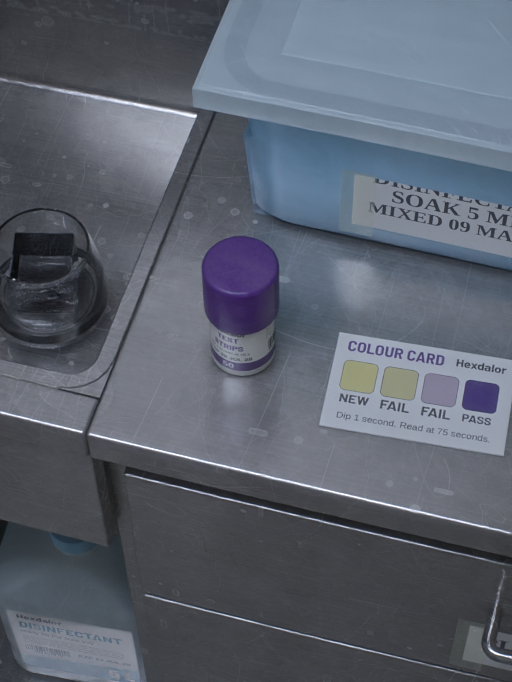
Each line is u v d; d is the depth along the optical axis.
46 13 1.480
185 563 1.210
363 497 1.049
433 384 1.094
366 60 1.050
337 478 1.057
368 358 1.107
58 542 1.552
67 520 1.198
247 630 1.277
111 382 1.101
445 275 1.147
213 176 1.201
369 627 1.213
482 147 1.012
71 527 1.206
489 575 1.098
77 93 1.548
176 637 1.327
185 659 1.359
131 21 1.459
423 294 1.138
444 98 1.032
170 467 1.081
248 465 1.063
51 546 1.576
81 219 1.463
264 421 1.082
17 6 1.482
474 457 1.064
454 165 1.064
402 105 1.029
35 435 1.098
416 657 1.233
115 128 1.523
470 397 1.088
